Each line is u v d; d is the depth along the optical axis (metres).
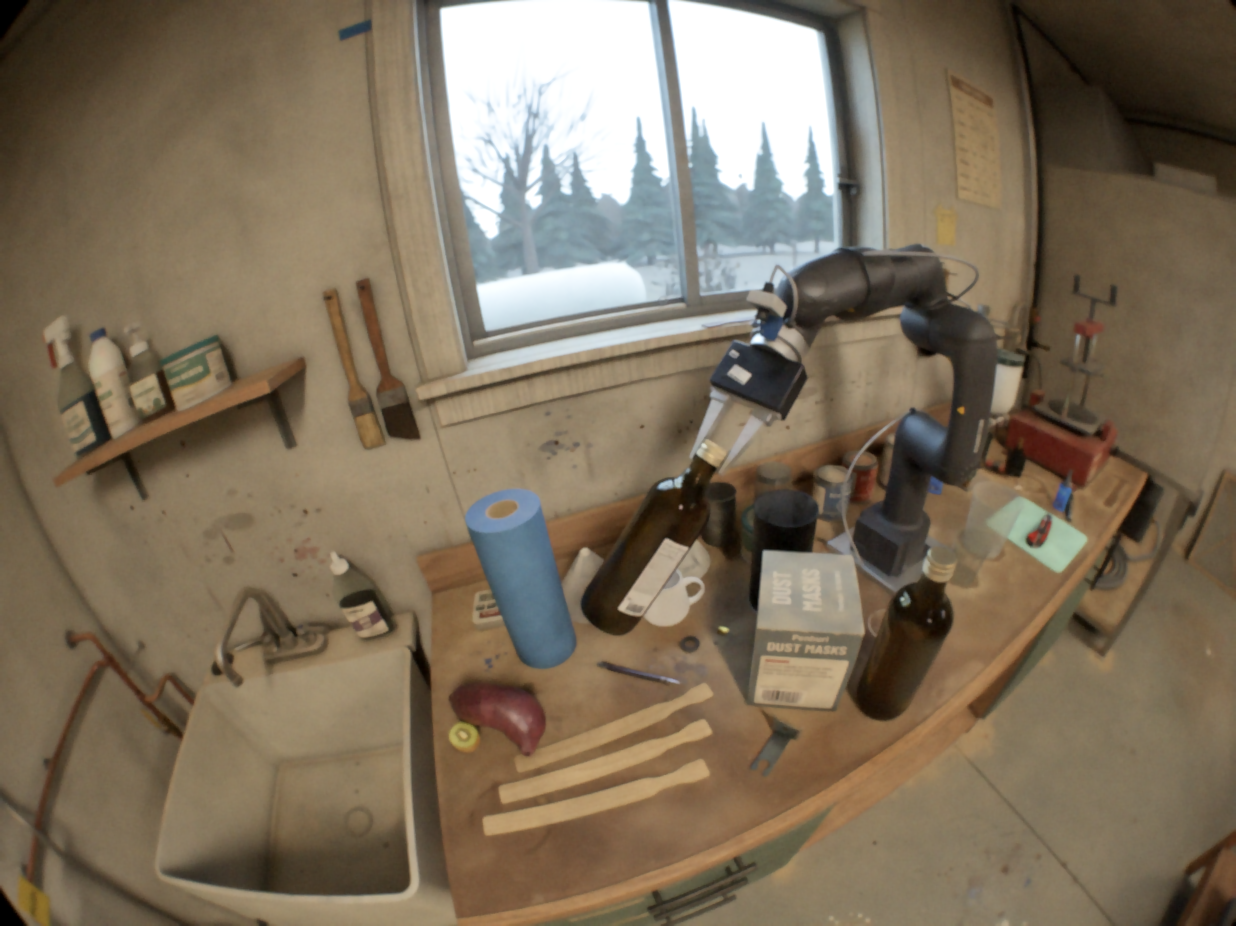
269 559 0.708
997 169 0.903
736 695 0.589
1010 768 0.933
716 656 0.657
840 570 0.549
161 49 0.230
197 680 0.729
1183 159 0.694
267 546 0.697
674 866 0.381
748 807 0.436
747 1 0.619
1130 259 0.777
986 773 0.958
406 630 0.809
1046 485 0.884
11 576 0.280
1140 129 0.886
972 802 0.892
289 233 0.515
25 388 0.321
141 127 0.293
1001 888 0.596
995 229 0.998
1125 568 1.277
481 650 0.710
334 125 0.467
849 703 0.539
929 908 0.649
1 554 0.258
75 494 0.459
